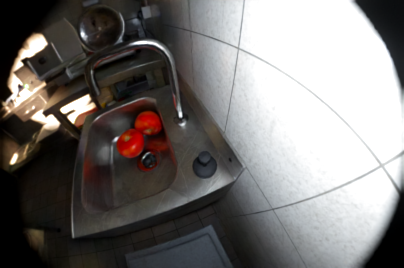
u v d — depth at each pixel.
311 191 0.086
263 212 0.182
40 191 0.861
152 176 0.369
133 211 0.195
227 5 0.091
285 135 0.101
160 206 0.203
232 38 0.111
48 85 0.630
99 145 0.350
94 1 0.291
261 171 0.156
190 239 0.371
